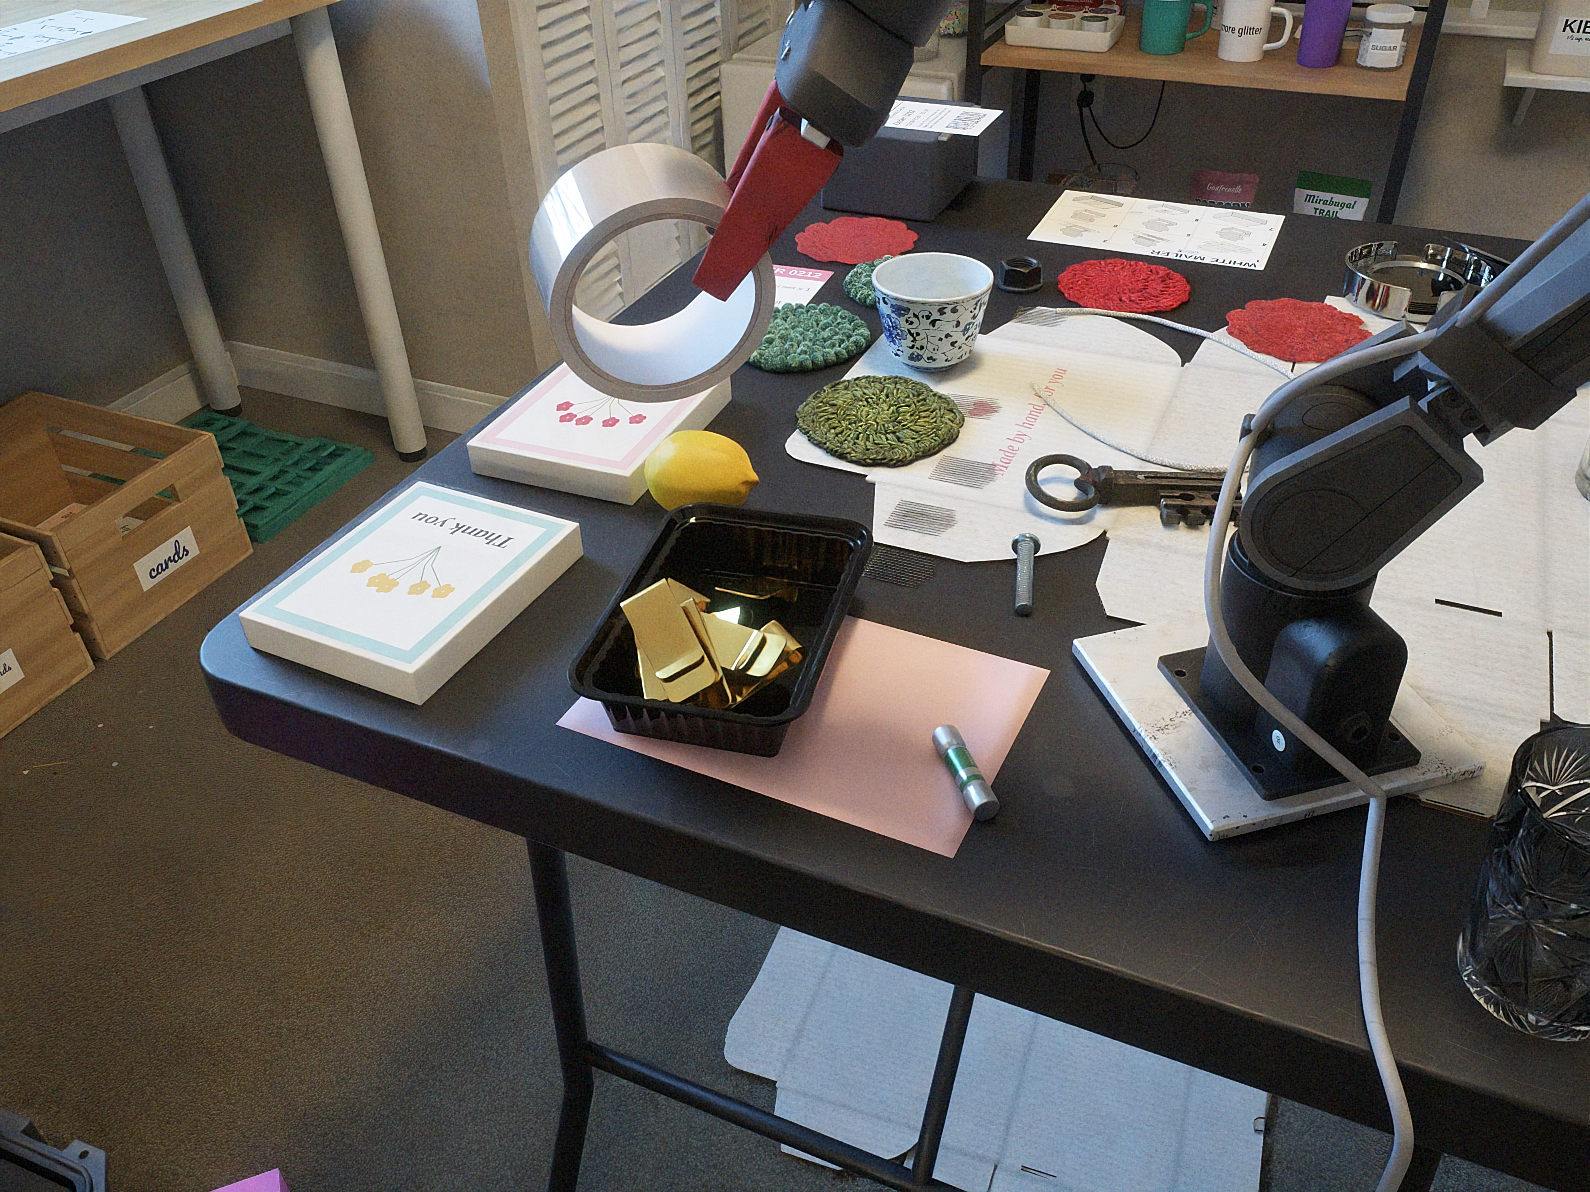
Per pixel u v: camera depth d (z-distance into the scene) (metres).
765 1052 1.326
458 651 0.675
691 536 0.729
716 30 2.608
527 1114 1.287
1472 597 0.701
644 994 1.397
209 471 1.983
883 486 0.809
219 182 2.315
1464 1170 1.214
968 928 0.540
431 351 2.332
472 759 0.626
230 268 2.427
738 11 2.687
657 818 0.591
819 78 0.449
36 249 2.144
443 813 1.622
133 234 2.305
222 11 1.676
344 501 2.222
